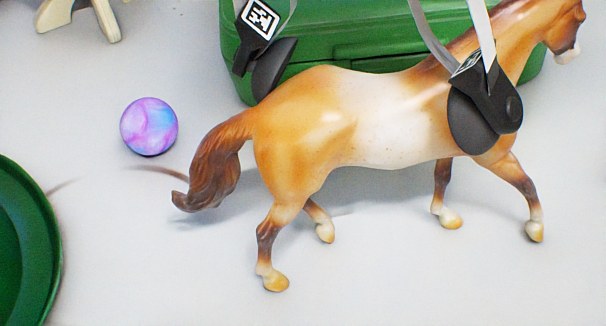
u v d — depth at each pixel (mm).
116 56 845
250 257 697
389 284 673
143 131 743
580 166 725
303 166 607
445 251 686
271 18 610
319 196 727
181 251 705
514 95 582
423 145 610
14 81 835
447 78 602
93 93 818
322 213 679
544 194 711
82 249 714
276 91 615
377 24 736
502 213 703
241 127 612
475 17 534
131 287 689
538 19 599
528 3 599
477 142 583
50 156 776
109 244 715
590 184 714
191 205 659
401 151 607
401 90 604
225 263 695
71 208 740
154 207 734
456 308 656
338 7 738
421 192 722
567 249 679
